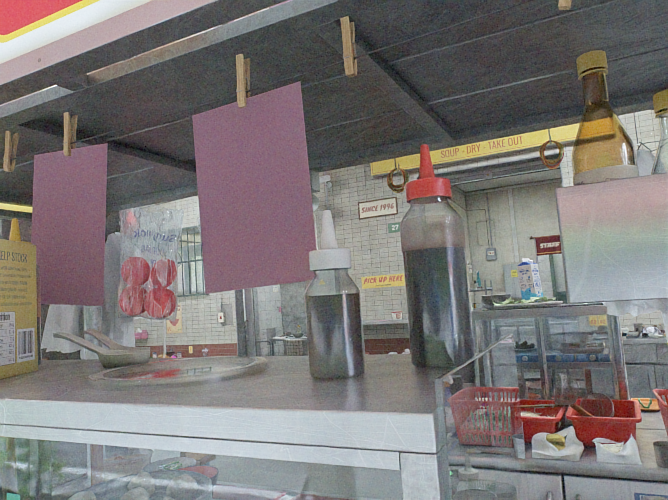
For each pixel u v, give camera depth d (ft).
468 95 3.126
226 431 1.151
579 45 2.566
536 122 3.564
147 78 2.450
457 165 17.295
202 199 2.227
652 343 13.145
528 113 3.529
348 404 1.087
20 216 5.026
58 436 1.391
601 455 6.411
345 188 19.077
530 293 9.213
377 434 0.996
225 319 21.158
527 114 3.548
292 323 31.774
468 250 29.656
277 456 1.091
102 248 2.481
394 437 0.981
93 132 3.313
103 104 2.883
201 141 2.246
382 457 0.989
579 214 1.671
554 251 27.835
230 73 2.607
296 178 2.025
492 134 3.728
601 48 2.616
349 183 19.016
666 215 1.566
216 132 2.212
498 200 29.417
